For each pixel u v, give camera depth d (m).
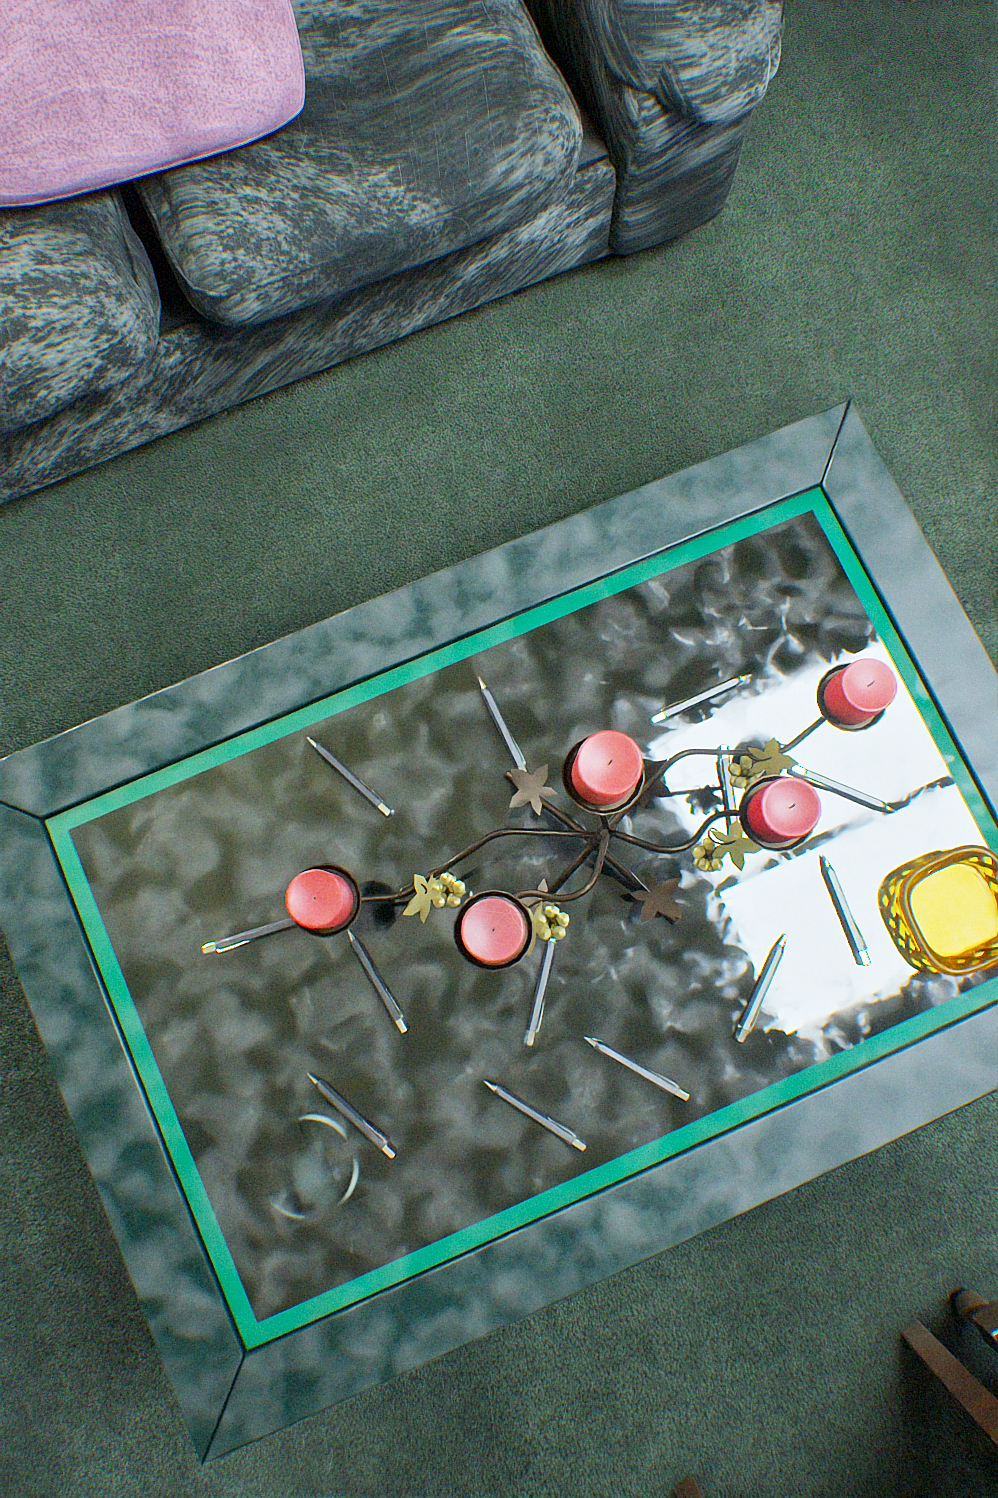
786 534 1.215
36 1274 1.452
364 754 1.172
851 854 1.152
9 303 1.215
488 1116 1.107
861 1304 1.444
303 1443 1.414
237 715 1.178
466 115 1.256
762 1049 1.118
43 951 1.134
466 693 1.184
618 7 1.239
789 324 1.694
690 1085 1.112
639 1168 1.101
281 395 1.674
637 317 1.696
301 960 1.134
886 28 1.792
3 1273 1.452
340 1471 1.408
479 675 1.187
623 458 1.655
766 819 0.861
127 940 1.138
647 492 1.222
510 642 1.193
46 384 1.254
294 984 1.130
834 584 1.205
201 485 1.648
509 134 1.257
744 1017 1.116
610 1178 1.099
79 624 1.611
